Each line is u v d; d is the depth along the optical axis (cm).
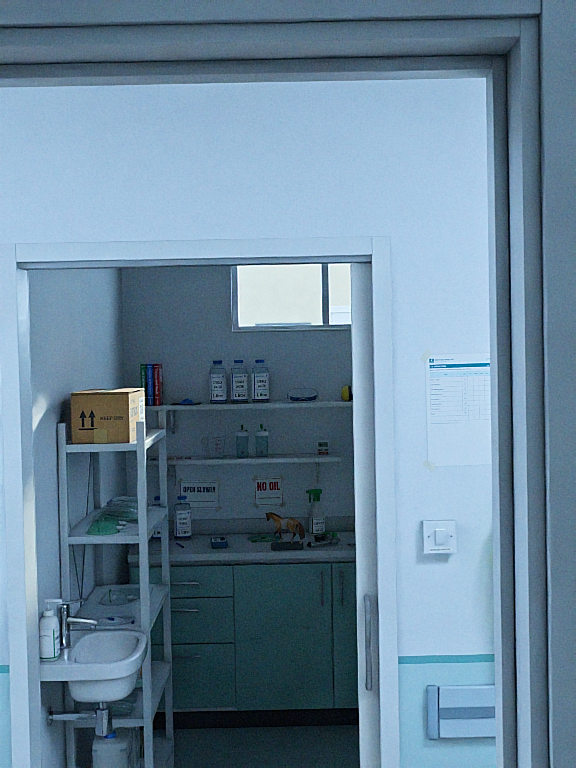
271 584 511.6
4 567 282.6
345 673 513.2
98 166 279.6
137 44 80.8
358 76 87.0
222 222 280.2
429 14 79.8
